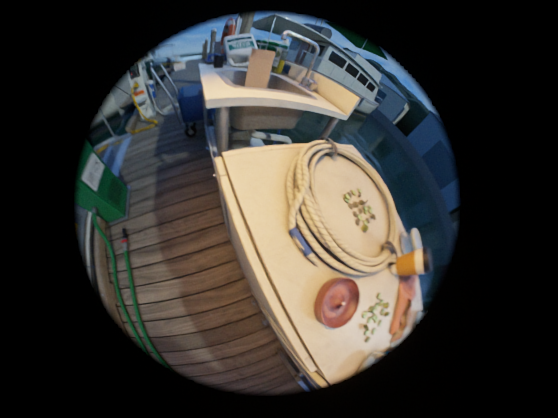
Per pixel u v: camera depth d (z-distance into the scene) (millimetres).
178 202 936
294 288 155
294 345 116
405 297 154
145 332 358
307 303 147
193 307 621
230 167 219
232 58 415
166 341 400
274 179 229
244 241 177
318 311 132
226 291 741
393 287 182
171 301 588
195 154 1182
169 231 812
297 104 276
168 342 402
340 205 243
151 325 425
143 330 356
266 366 476
